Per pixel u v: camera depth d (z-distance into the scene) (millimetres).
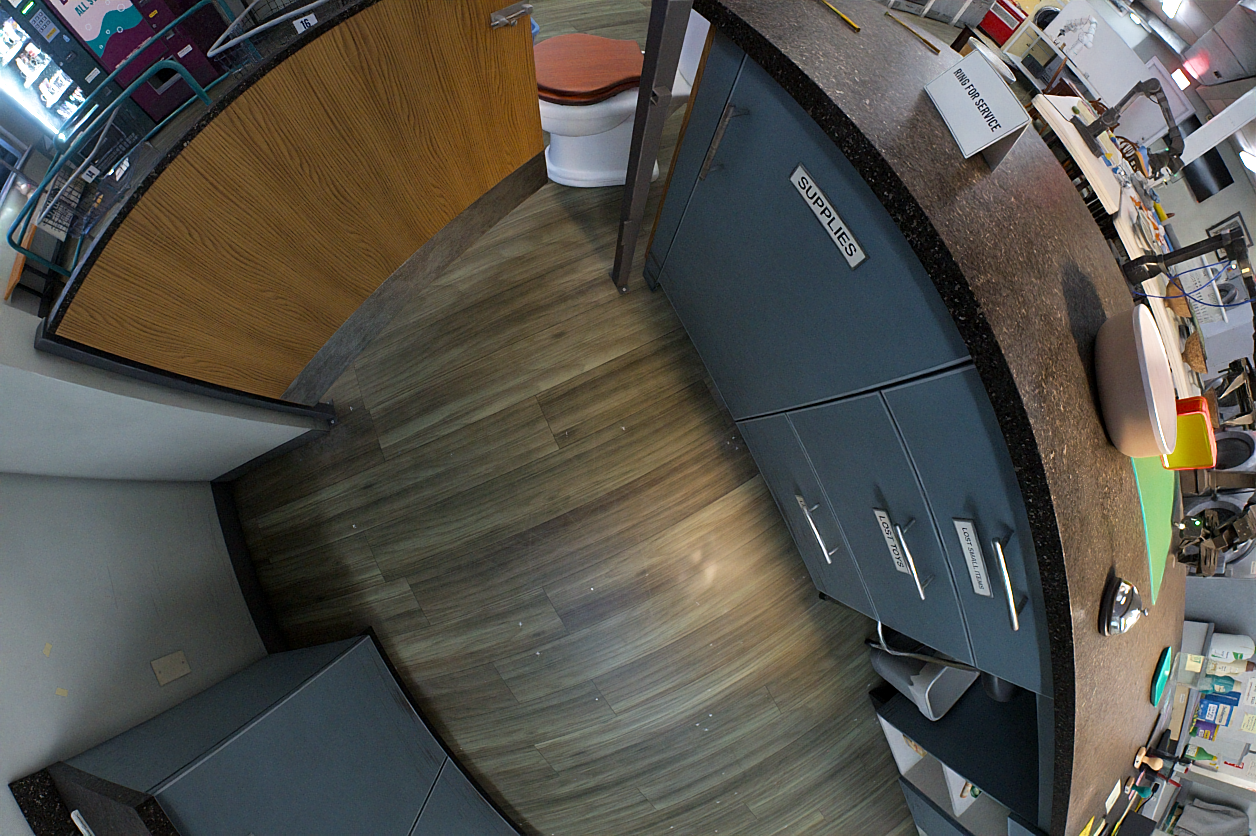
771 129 449
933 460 387
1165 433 165
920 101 350
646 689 830
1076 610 157
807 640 903
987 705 453
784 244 540
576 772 695
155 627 307
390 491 954
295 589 788
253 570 765
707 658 876
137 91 970
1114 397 209
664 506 1026
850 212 394
